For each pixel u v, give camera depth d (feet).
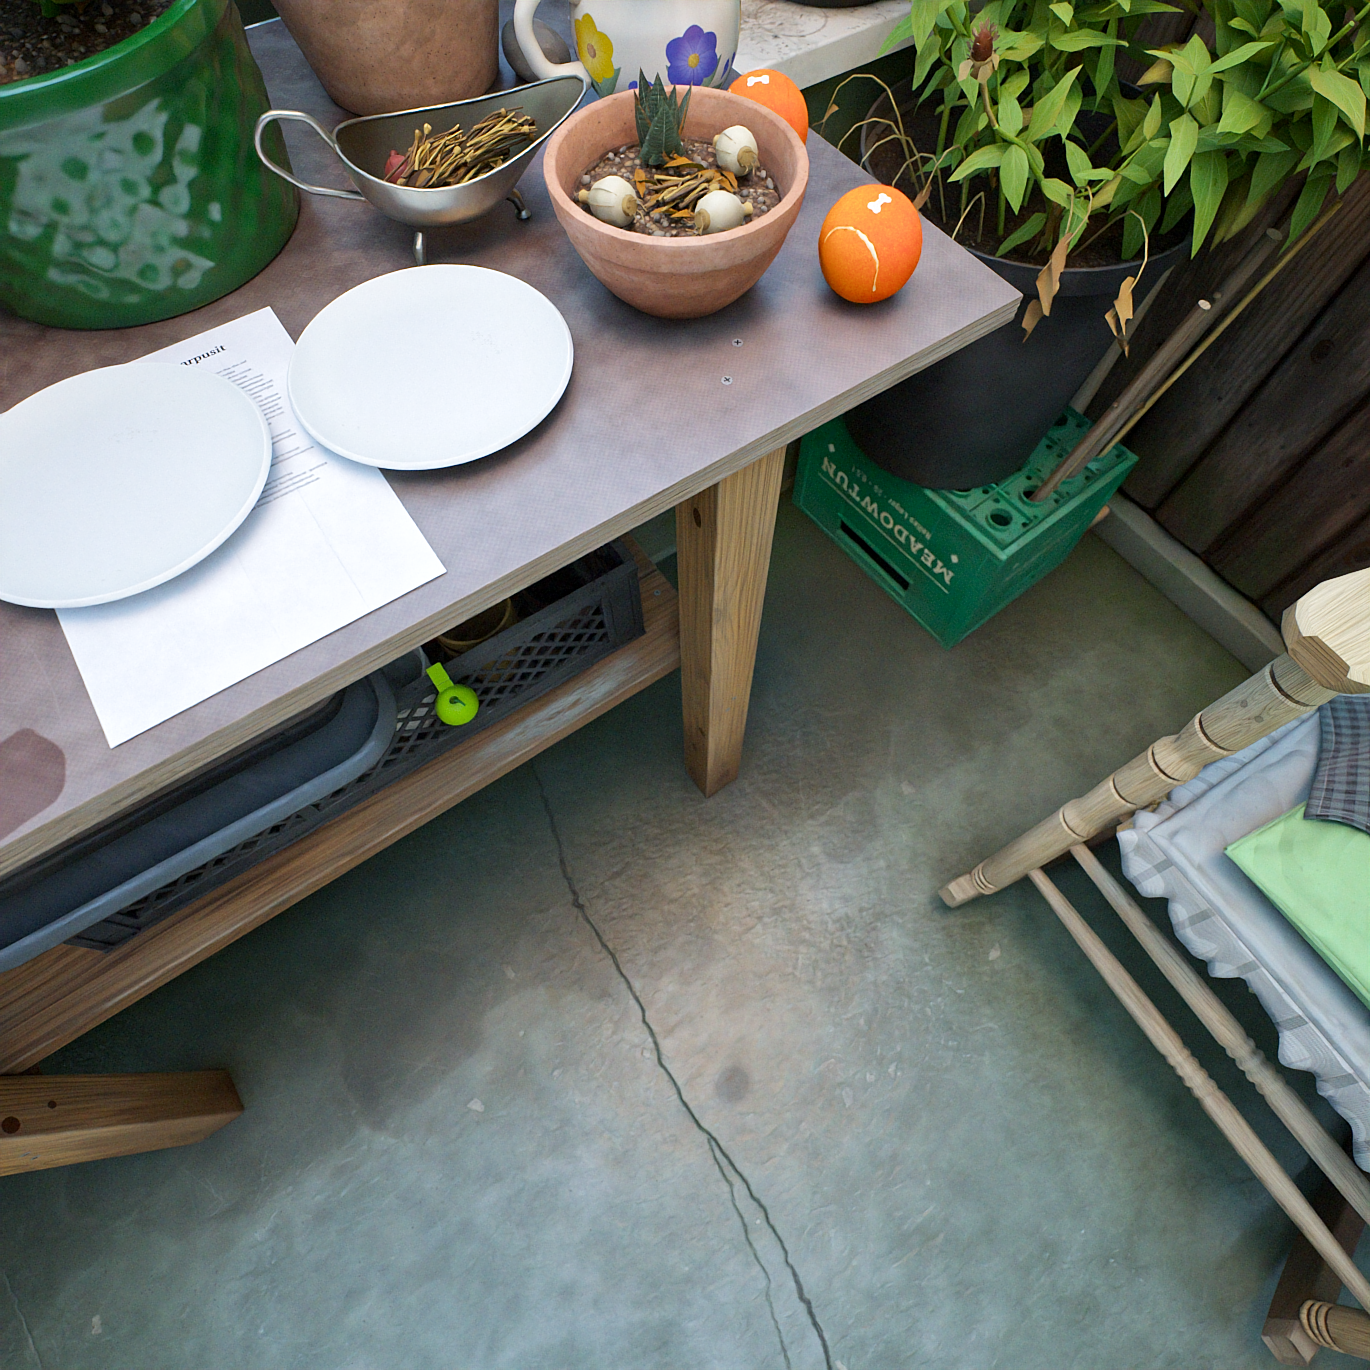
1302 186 2.998
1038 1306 2.982
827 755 3.956
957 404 3.070
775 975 3.492
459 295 1.629
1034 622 4.317
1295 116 2.073
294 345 1.593
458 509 1.422
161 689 1.251
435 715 2.450
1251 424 3.569
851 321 1.653
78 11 1.404
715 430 1.514
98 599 1.260
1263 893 2.142
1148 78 2.214
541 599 2.695
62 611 1.312
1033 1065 3.346
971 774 3.922
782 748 3.969
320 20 1.720
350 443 1.435
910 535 3.906
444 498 1.433
